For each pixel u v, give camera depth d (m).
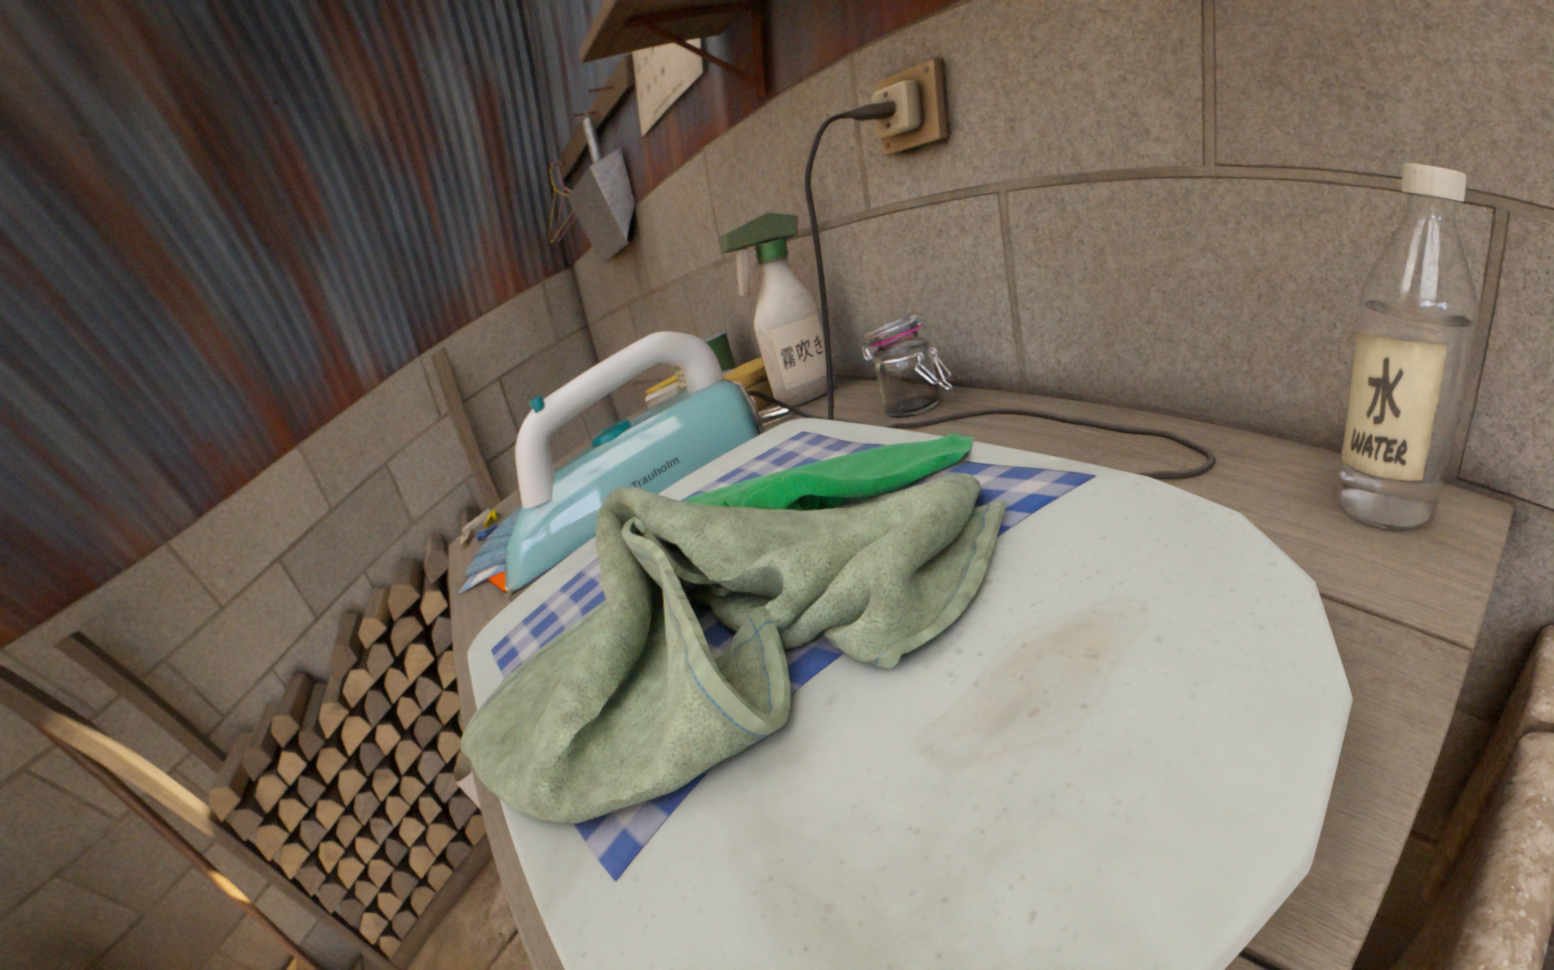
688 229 0.617
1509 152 0.241
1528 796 0.322
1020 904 0.165
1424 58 0.220
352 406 0.468
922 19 0.300
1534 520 0.394
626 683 0.219
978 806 0.188
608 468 0.373
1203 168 0.340
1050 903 0.166
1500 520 0.375
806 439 0.427
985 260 0.473
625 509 0.227
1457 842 0.487
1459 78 0.220
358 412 0.491
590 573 0.313
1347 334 0.380
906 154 0.419
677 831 0.179
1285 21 0.235
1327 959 0.185
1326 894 0.200
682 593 0.194
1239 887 0.168
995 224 0.442
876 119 0.359
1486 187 0.265
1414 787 0.229
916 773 0.197
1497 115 0.227
